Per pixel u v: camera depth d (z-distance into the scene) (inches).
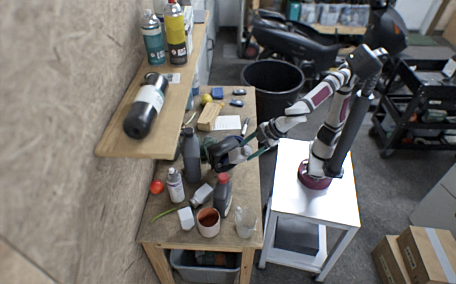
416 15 164.81
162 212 41.29
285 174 53.67
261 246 37.43
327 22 140.79
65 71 21.53
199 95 63.17
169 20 33.24
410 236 58.69
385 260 64.69
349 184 51.83
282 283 66.09
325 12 137.34
